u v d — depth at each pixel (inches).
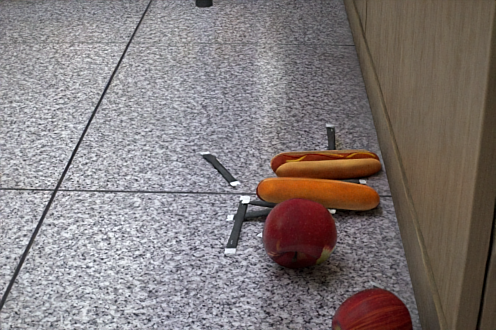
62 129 51.31
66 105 54.69
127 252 38.99
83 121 52.37
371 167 45.15
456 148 27.25
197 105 54.60
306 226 35.82
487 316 26.57
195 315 34.71
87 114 53.35
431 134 31.75
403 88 38.93
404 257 38.58
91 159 47.62
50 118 52.82
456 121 27.30
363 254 38.84
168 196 43.78
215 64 61.48
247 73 59.82
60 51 64.33
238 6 75.02
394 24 42.02
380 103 48.81
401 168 41.17
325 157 44.85
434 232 30.78
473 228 25.27
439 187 30.02
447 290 28.15
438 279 29.77
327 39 66.72
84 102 55.13
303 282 36.84
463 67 26.30
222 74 59.64
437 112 30.60
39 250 39.07
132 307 35.18
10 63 62.05
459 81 26.88
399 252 38.97
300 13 73.11
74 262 38.20
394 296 30.52
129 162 47.28
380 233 40.49
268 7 74.74
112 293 36.06
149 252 39.00
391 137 44.41
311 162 44.15
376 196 41.62
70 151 48.55
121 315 34.67
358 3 60.67
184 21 70.99
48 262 38.17
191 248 39.32
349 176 44.97
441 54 29.89
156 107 54.32
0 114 53.44
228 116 53.01
